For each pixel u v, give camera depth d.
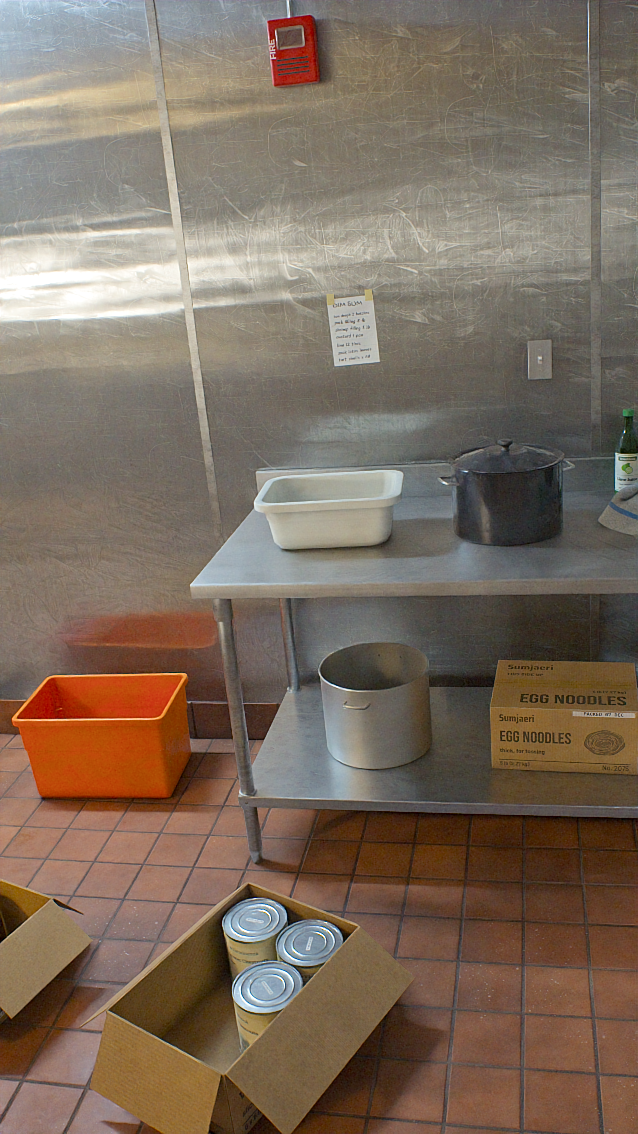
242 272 2.971
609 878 2.670
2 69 2.885
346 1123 2.023
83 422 3.249
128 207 2.965
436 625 3.270
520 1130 1.967
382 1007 2.161
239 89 2.783
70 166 2.953
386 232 2.850
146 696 3.442
